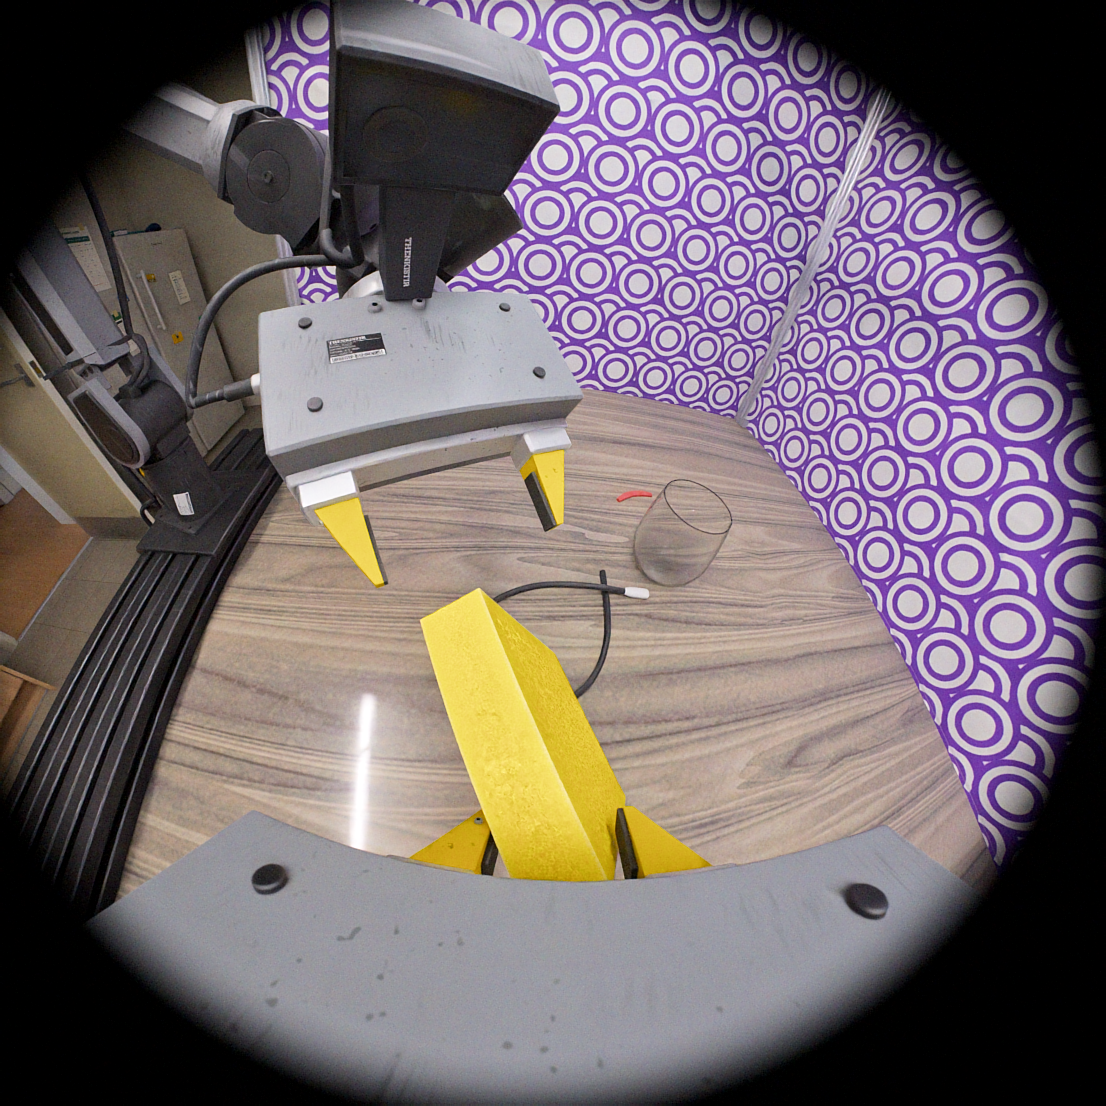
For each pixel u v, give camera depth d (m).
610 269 0.486
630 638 0.313
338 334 0.112
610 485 0.464
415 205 0.087
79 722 0.134
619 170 0.349
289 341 0.103
